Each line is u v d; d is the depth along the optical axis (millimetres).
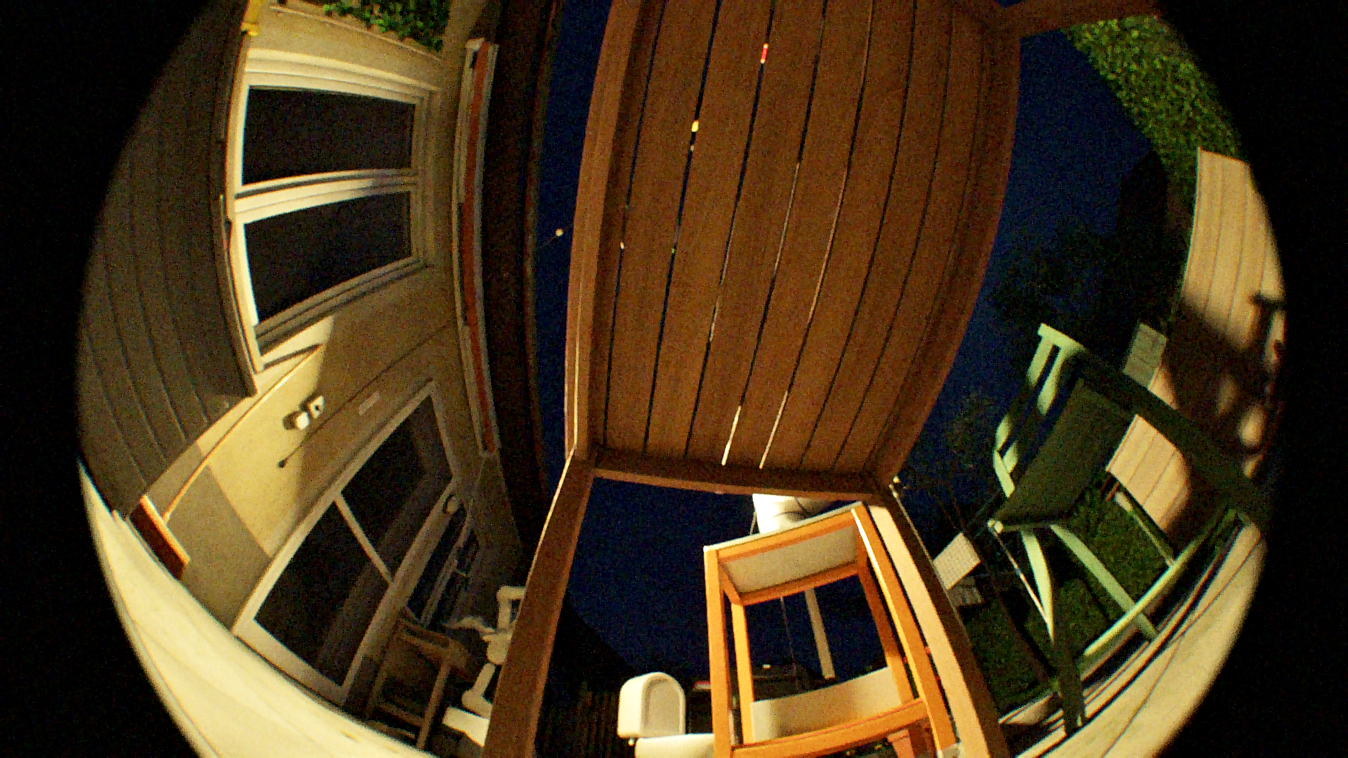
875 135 450
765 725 528
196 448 463
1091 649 204
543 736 2841
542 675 326
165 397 209
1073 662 225
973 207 481
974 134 425
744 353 637
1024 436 698
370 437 1665
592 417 678
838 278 571
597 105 440
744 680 802
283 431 976
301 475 1080
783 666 2130
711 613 775
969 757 216
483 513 3373
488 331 3061
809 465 761
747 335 621
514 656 327
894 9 325
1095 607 1746
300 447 1087
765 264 563
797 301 592
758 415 698
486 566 3400
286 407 997
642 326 614
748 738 642
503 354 3172
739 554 909
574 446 701
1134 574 1371
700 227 536
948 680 342
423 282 2071
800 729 495
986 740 213
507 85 2049
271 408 901
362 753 283
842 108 434
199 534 405
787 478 738
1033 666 2030
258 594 630
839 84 414
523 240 2865
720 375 657
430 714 1224
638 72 416
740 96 435
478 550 3452
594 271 505
